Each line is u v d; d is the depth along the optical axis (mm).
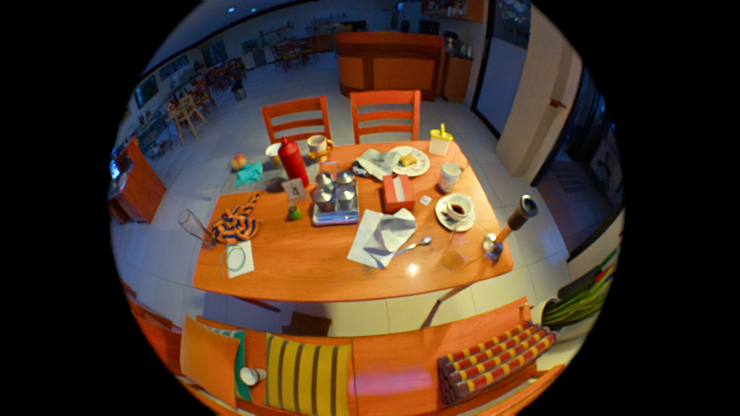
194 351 417
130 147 1093
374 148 918
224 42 5135
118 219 1393
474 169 1882
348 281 552
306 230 662
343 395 494
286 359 556
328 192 655
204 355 424
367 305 1167
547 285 1065
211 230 666
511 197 1639
